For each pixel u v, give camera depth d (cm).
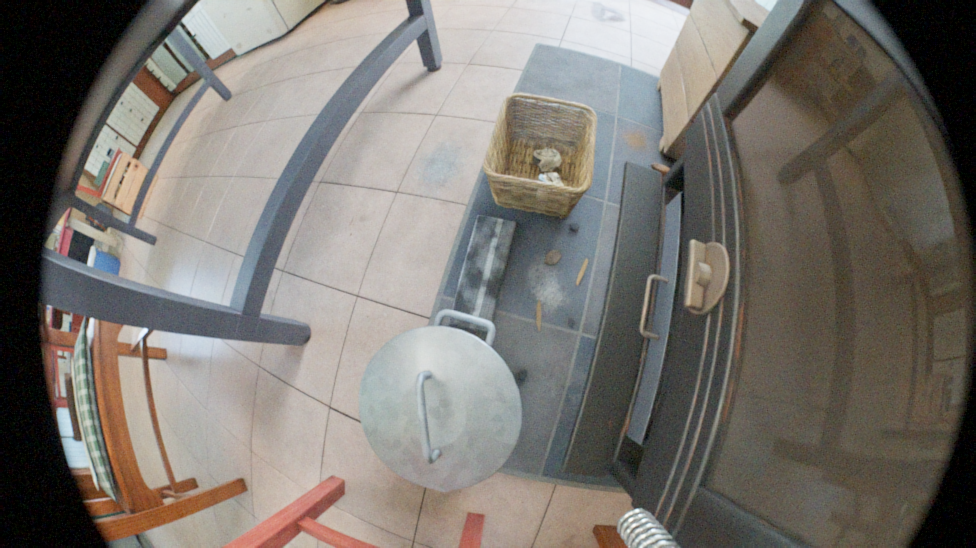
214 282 58.7
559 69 69.1
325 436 52.5
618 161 62.7
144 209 67.3
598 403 36.1
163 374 52.7
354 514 49.0
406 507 49.8
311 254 59.5
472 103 66.8
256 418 52.3
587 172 49.1
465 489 50.9
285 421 52.6
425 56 63.3
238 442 50.7
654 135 64.7
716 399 16.7
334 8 88.4
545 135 60.3
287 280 58.5
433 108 66.6
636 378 36.7
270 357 55.2
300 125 67.7
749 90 15.7
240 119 71.7
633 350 37.2
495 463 32.7
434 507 50.0
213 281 58.7
